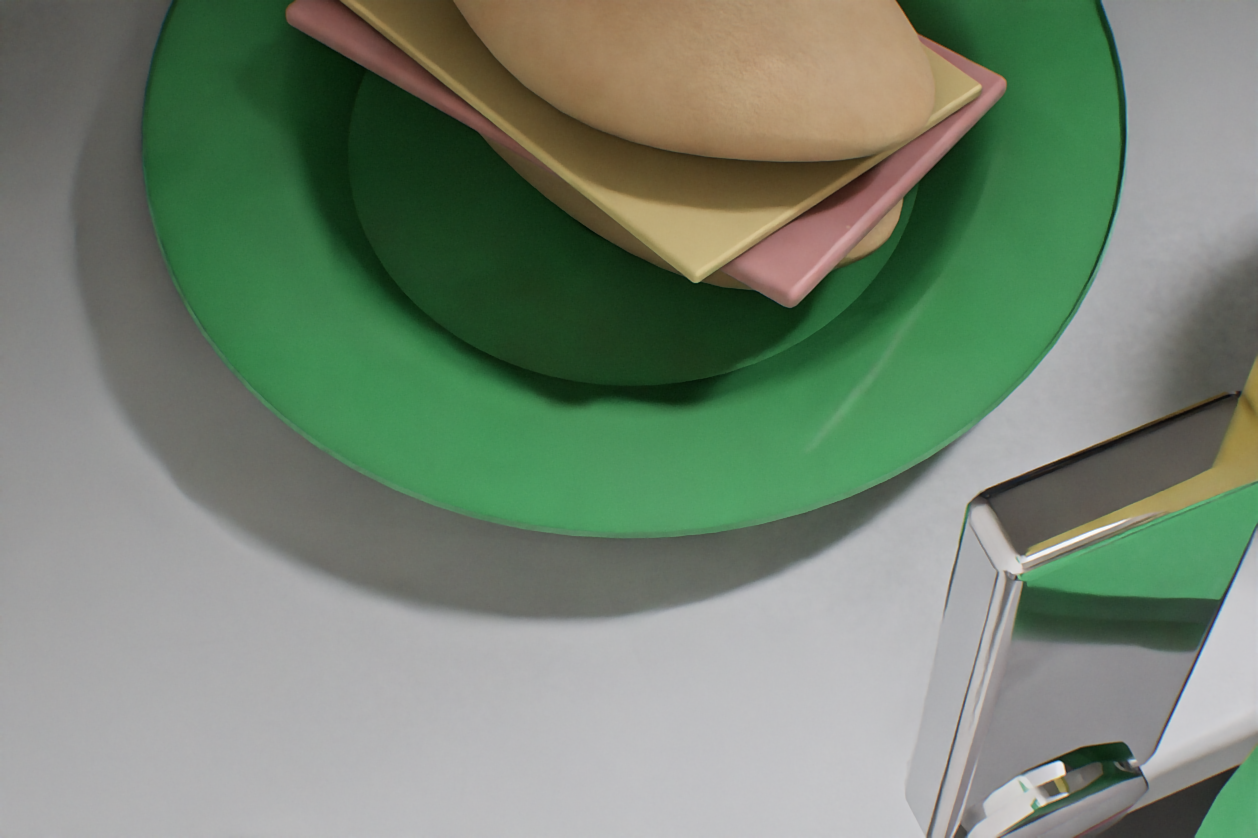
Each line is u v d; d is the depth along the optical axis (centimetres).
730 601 46.5
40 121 52.2
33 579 46.9
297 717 45.5
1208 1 53.3
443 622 46.4
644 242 45.4
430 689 45.7
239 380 49.0
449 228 50.1
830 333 48.3
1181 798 122.0
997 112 50.0
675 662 45.9
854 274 49.4
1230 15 53.2
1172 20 53.1
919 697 45.5
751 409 46.7
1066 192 48.8
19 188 51.4
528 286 49.4
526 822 44.4
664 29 45.3
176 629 46.4
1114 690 20.6
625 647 46.1
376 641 46.2
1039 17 51.0
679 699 45.5
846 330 48.1
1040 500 17.8
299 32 51.3
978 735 20.2
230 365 46.9
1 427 48.6
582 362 48.5
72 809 44.7
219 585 46.8
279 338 47.4
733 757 45.0
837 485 45.6
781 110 44.7
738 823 44.3
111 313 49.8
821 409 46.6
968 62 49.4
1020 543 17.6
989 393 46.5
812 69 45.1
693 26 45.3
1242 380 48.7
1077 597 18.4
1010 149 49.5
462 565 47.0
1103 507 17.7
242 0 51.5
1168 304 49.6
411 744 45.2
